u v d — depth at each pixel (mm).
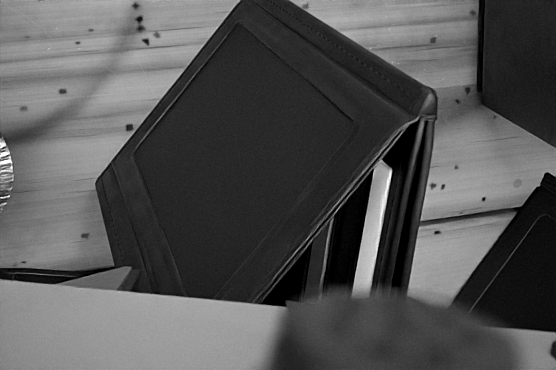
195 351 105
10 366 95
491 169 306
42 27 239
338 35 186
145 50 251
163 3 247
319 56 189
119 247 214
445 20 276
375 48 273
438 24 276
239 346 108
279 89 197
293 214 159
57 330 106
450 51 282
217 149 205
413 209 156
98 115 254
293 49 202
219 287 166
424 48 278
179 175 213
